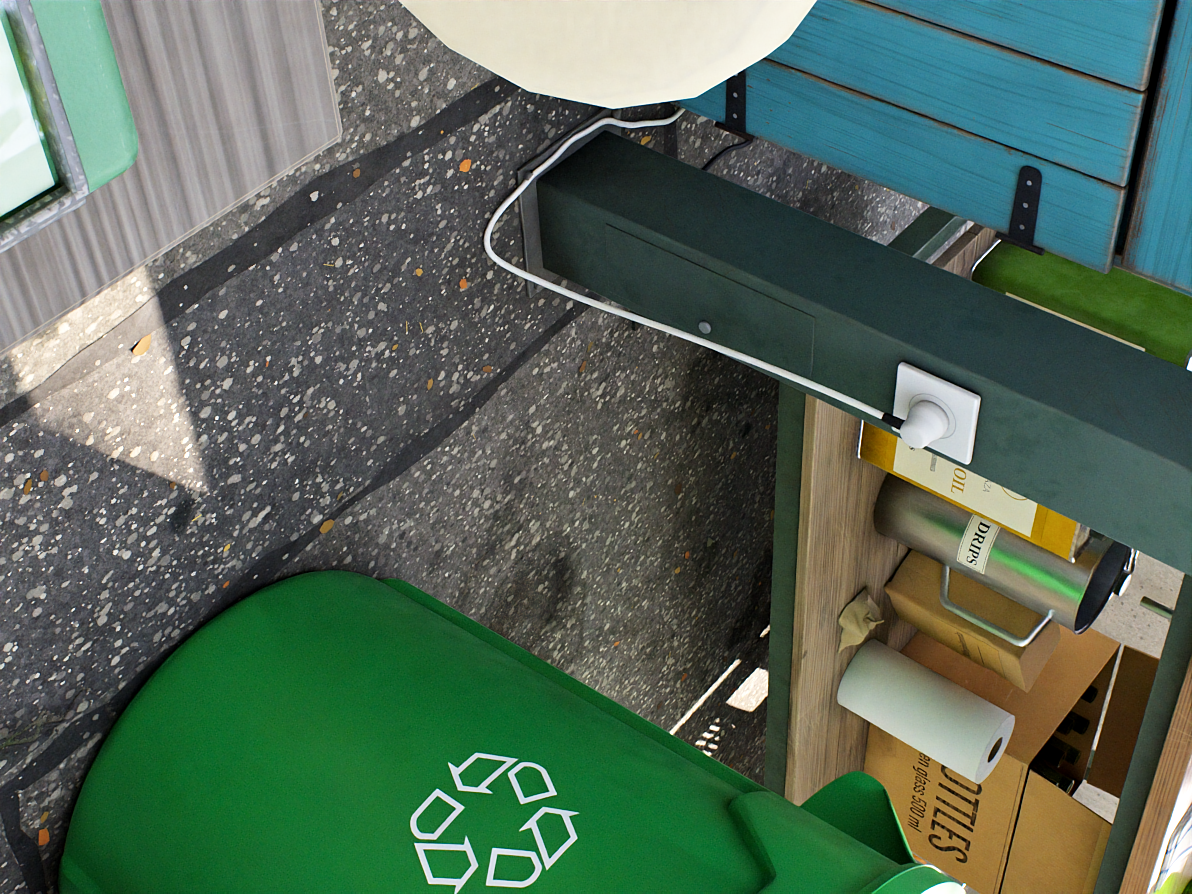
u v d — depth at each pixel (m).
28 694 1.506
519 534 2.074
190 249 1.434
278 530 1.691
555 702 1.610
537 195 1.794
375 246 1.626
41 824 1.594
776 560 2.213
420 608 1.755
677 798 1.492
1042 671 2.598
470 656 1.652
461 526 1.961
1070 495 1.532
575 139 1.796
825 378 1.659
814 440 2.015
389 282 1.666
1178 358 2.045
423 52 1.564
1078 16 1.446
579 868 1.405
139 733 1.584
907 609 2.461
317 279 1.579
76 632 1.521
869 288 1.622
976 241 2.159
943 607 2.400
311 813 1.485
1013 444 1.542
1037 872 2.576
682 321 1.752
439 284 1.732
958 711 2.386
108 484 1.475
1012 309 1.588
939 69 1.572
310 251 1.555
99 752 1.613
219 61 0.300
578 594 2.266
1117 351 1.538
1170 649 1.831
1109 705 2.731
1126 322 2.081
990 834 2.616
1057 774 2.885
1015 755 2.482
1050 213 1.583
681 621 2.574
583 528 2.199
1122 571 2.235
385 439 1.770
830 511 2.151
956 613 2.237
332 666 1.593
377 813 1.469
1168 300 2.105
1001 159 1.584
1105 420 1.473
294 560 1.733
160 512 1.542
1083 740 2.811
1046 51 1.486
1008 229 1.626
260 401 1.587
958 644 2.453
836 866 1.424
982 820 2.610
